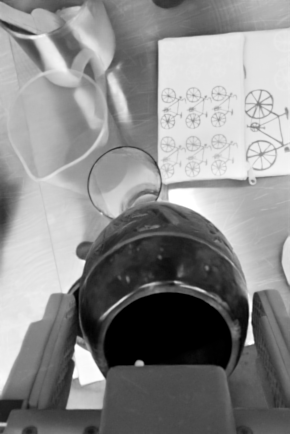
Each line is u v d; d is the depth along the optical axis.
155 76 0.565
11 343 0.728
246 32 0.541
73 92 0.585
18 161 0.786
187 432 0.099
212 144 0.519
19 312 0.735
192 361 0.224
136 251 0.198
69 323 0.192
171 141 0.528
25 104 0.596
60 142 0.576
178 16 0.575
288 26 0.543
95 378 0.512
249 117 0.527
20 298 0.739
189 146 0.526
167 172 0.522
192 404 0.107
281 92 0.521
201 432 0.099
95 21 0.501
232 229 0.512
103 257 0.211
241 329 0.193
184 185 0.533
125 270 0.193
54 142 0.577
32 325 0.188
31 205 0.766
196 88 0.536
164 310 0.274
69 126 0.577
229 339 0.200
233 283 0.198
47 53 0.502
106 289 0.193
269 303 0.196
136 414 0.105
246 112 0.529
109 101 0.572
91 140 0.568
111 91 0.574
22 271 0.747
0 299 0.746
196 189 0.529
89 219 0.549
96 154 0.563
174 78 0.541
